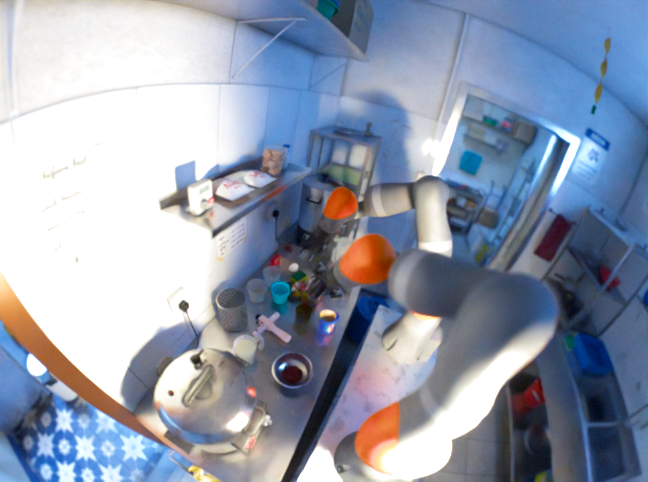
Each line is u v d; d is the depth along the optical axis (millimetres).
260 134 947
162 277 680
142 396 652
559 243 1544
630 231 1077
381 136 1755
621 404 662
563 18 527
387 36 1337
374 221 2158
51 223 287
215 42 516
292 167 1034
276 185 840
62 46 159
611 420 647
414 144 1703
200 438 446
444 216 791
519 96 1237
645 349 658
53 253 303
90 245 400
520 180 3455
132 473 753
